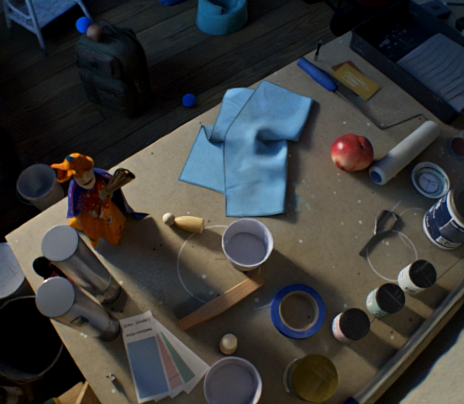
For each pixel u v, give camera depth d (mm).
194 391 654
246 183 844
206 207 818
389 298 682
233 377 661
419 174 869
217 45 2161
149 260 760
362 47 1017
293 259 774
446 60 1014
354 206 834
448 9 1157
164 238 783
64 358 1240
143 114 1913
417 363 753
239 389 652
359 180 865
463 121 965
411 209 837
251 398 639
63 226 502
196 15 2215
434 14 1136
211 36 2195
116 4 2311
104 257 758
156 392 645
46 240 492
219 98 1979
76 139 1831
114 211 735
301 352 692
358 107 963
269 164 854
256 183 843
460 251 795
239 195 831
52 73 2025
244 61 2110
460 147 912
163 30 2206
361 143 816
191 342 693
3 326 1253
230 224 738
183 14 2280
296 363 584
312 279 756
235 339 624
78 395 1122
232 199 827
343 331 653
